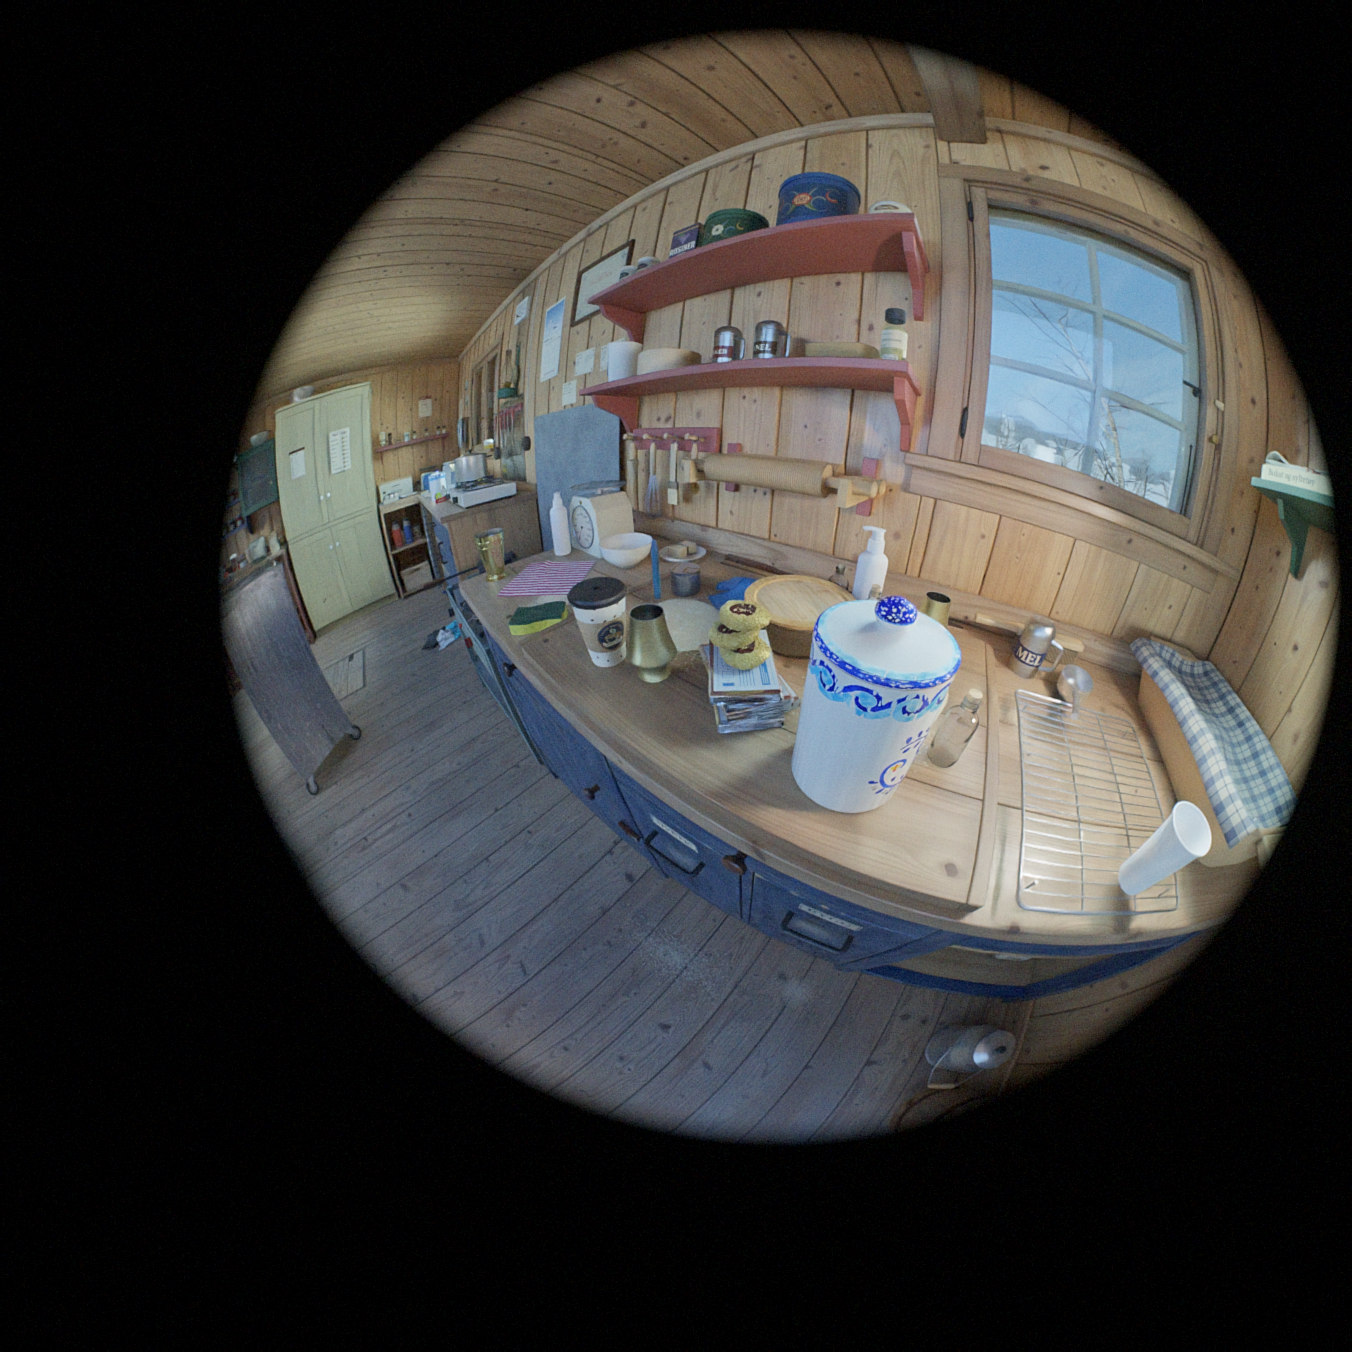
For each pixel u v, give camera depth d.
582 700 0.371
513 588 0.649
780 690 0.352
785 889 0.356
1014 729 0.398
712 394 0.824
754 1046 0.286
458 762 0.876
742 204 0.548
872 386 0.591
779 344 0.584
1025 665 0.502
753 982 0.477
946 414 0.575
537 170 0.305
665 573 0.802
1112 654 0.516
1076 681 0.471
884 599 0.248
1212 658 0.351
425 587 0.895
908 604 0.240
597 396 0.822
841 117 0.277
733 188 0.527
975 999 0.340
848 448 0.720
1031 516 0.558
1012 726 0.404
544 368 1.161
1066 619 0.585
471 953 0.275
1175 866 0.082
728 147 0.430
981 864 0.210
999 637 0.641
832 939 0.391
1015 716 0.422
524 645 0.446
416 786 0.679
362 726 0.734
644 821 0.520
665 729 0.354
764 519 0.882
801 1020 0.368
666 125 0.288
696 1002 0.398
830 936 0.386
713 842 0.386
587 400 1.074
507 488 1.319
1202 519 0.334
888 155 0.333
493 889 0.512
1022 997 0.255
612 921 0.575
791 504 0.830
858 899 0.219
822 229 0.383
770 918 0.467
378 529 1.491
